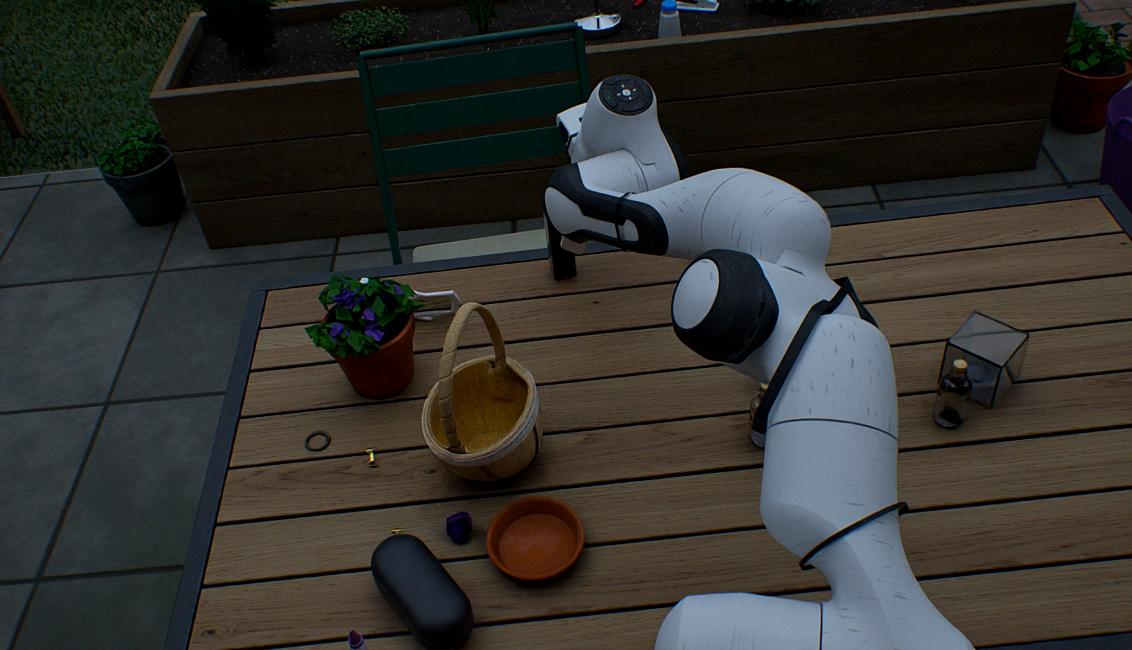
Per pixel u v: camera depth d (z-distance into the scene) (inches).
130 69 154.00
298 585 50.30
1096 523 48.58
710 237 42.74
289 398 59.74
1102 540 47.89
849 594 32.00
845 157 113.71
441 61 77.79
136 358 106.85
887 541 32.66
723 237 41.87
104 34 162.77
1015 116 110.95
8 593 86.83
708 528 50.47
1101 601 45.65
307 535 52.47
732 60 105.49
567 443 55.22
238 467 56.45
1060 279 60.85
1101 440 52.06
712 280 37.51
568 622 47.41
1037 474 50.93
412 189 114.68
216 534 53.06
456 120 79.03
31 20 170.06
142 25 164.64
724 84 107.28
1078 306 59.08
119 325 111.09
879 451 33.67
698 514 51.12
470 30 114.45
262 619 49.10
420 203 115.95
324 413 58.57
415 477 54.52
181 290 114.38
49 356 108.46
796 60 105.72
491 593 48.94
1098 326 57.77
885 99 109.06
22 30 167.57
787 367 35.18
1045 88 108.80
